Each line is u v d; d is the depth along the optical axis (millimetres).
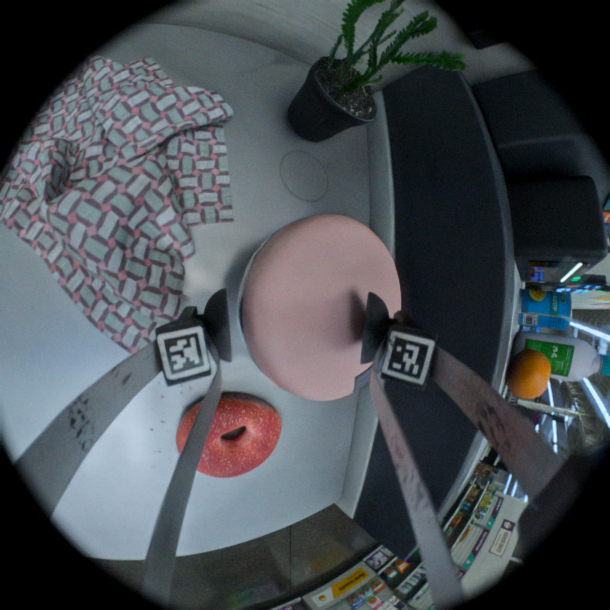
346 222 121
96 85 55
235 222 162
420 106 166
